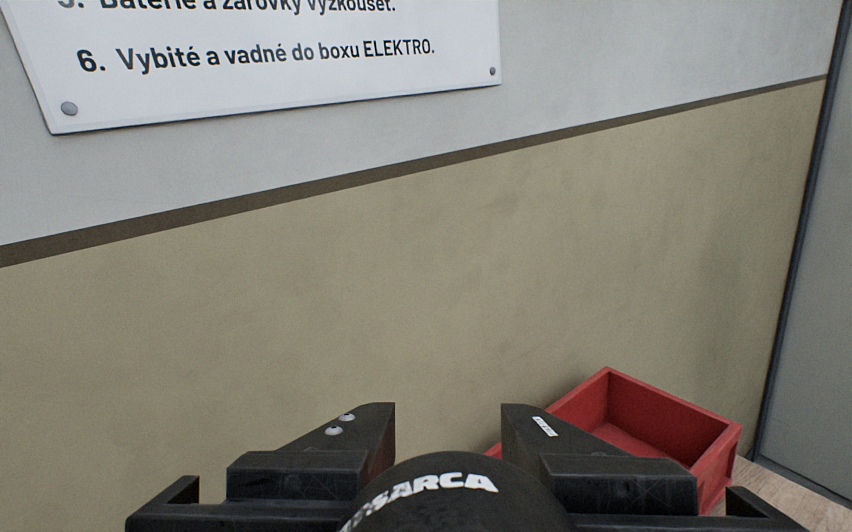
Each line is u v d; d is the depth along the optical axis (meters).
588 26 0.577
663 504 0.101
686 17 0.711
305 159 0.395
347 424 0.160
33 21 0.271
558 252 0.652
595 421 0.734
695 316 1.024
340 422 0.163
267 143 0.373
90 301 0.324
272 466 0.108
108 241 0.322
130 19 0.298
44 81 0.280
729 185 0.967
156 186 0.332
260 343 0.410
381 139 0.436
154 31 0.307
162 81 0.316
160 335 0.358
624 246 0.761
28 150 0.286
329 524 0.095
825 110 1.210
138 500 0.377
